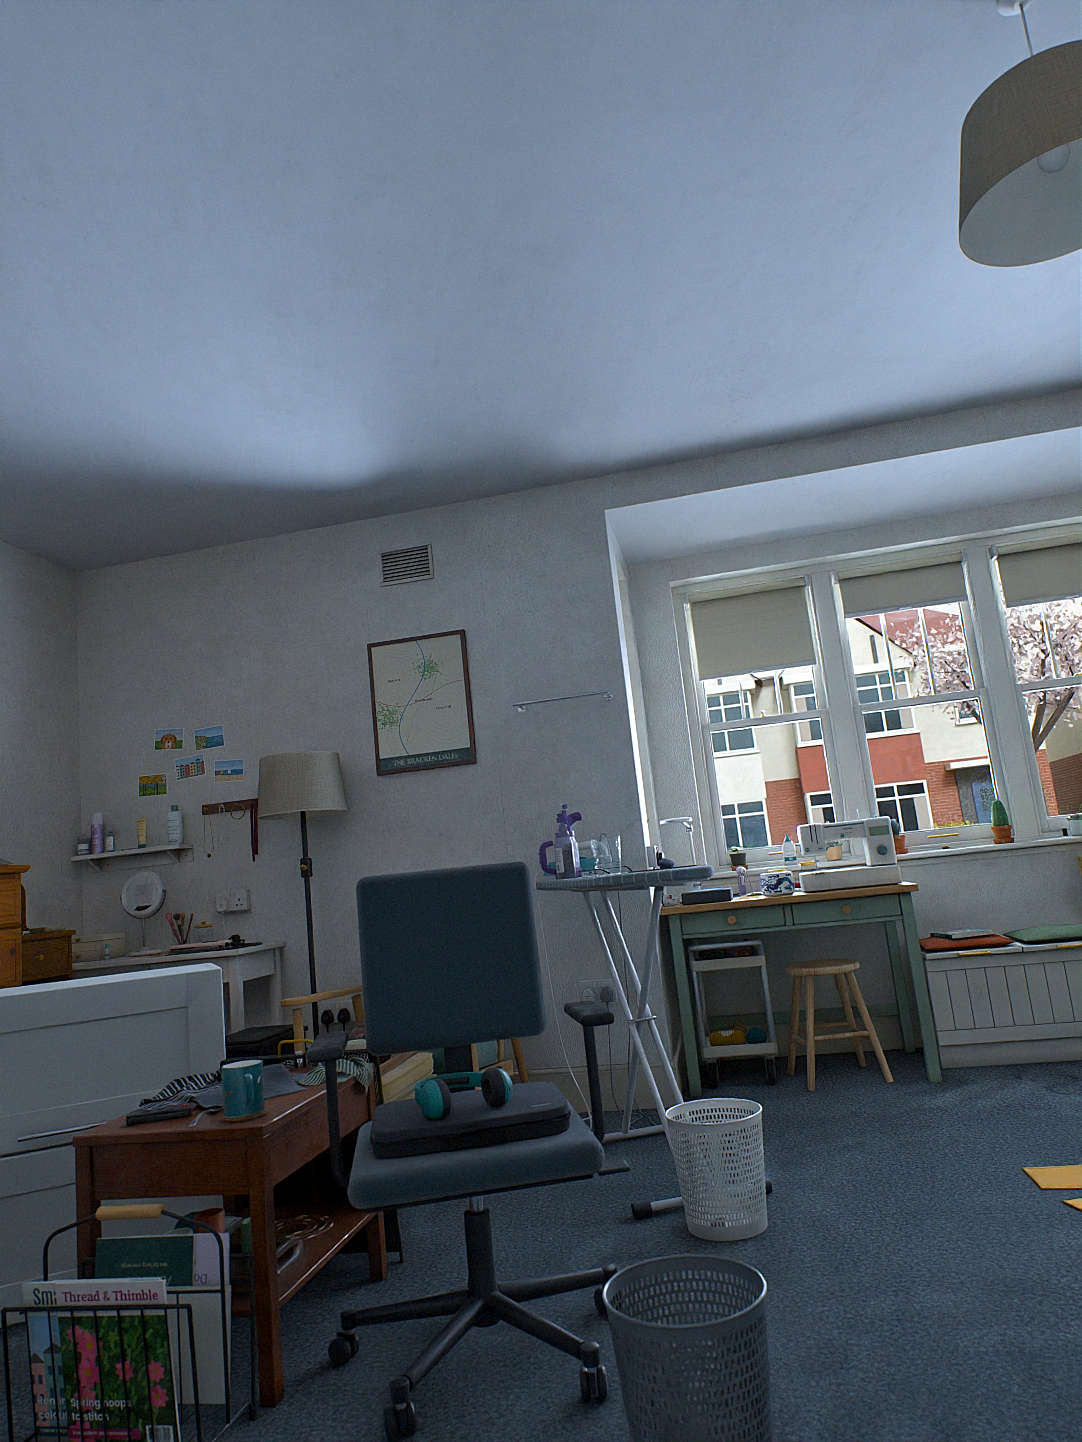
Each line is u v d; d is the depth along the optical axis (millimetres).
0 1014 2360
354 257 2508
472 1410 1684
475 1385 1767
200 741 4276
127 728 4363
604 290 2764
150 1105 2124
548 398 3356
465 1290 1887
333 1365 1898
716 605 4780
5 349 2747
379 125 2085
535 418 3492
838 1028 4285
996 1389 1583
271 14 1798
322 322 2776
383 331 2852
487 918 2204
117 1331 1620
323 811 4071
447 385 3198
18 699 4057
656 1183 2779
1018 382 3606
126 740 4355
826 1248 2207
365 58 1914
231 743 4244
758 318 2992
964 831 4423
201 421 3265
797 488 4025
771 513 4290
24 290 2502
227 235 2376
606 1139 3220
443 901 2201
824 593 4692
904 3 1917
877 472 3941
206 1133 1861
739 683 4796
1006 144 1749
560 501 4087
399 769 4038
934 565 4584
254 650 4286
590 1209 2622
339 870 4054
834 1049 4276
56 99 1934
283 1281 1914
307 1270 1958
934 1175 2607
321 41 1866
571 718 3941
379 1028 2110
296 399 3187
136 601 4449
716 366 3257
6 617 4053
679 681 4676
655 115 2137
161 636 4395
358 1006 3655
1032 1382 1592
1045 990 3742
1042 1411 1510
